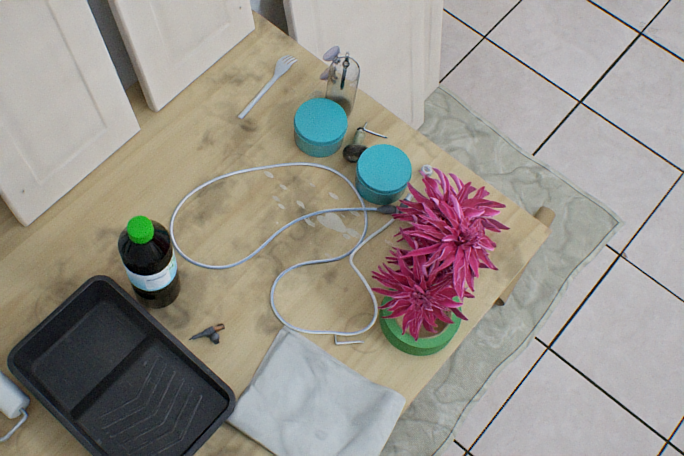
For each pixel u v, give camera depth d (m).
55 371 1.048
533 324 1.880
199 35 1.205
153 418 0.996
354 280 1.121
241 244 1.139
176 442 0.978
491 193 1.189
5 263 1.115
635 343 1.871
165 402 1.006
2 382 1.010
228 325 1.086
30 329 1.075
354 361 1.070
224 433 1.024
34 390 0.987
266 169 1.194
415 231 0.973
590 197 2.033
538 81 2.189
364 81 1.761
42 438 1.013
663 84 2.199
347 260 1.134
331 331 1.083
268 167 1.191
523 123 2.128
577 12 2.300
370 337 1.086
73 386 1.040
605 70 2.213
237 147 1.209
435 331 1.040
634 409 1.803
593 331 1.880
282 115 1.236
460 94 2.161
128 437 0.986
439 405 1.790
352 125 1.233
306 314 1.097
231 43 1.273
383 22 1.694
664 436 1.779
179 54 1.194
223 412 1.013
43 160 1.091
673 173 2.076
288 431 1.015
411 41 1.832
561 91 2.177
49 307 1.089
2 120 1.006
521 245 1.154
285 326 1.087
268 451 1.016
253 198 1.172
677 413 1.802
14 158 1.049
